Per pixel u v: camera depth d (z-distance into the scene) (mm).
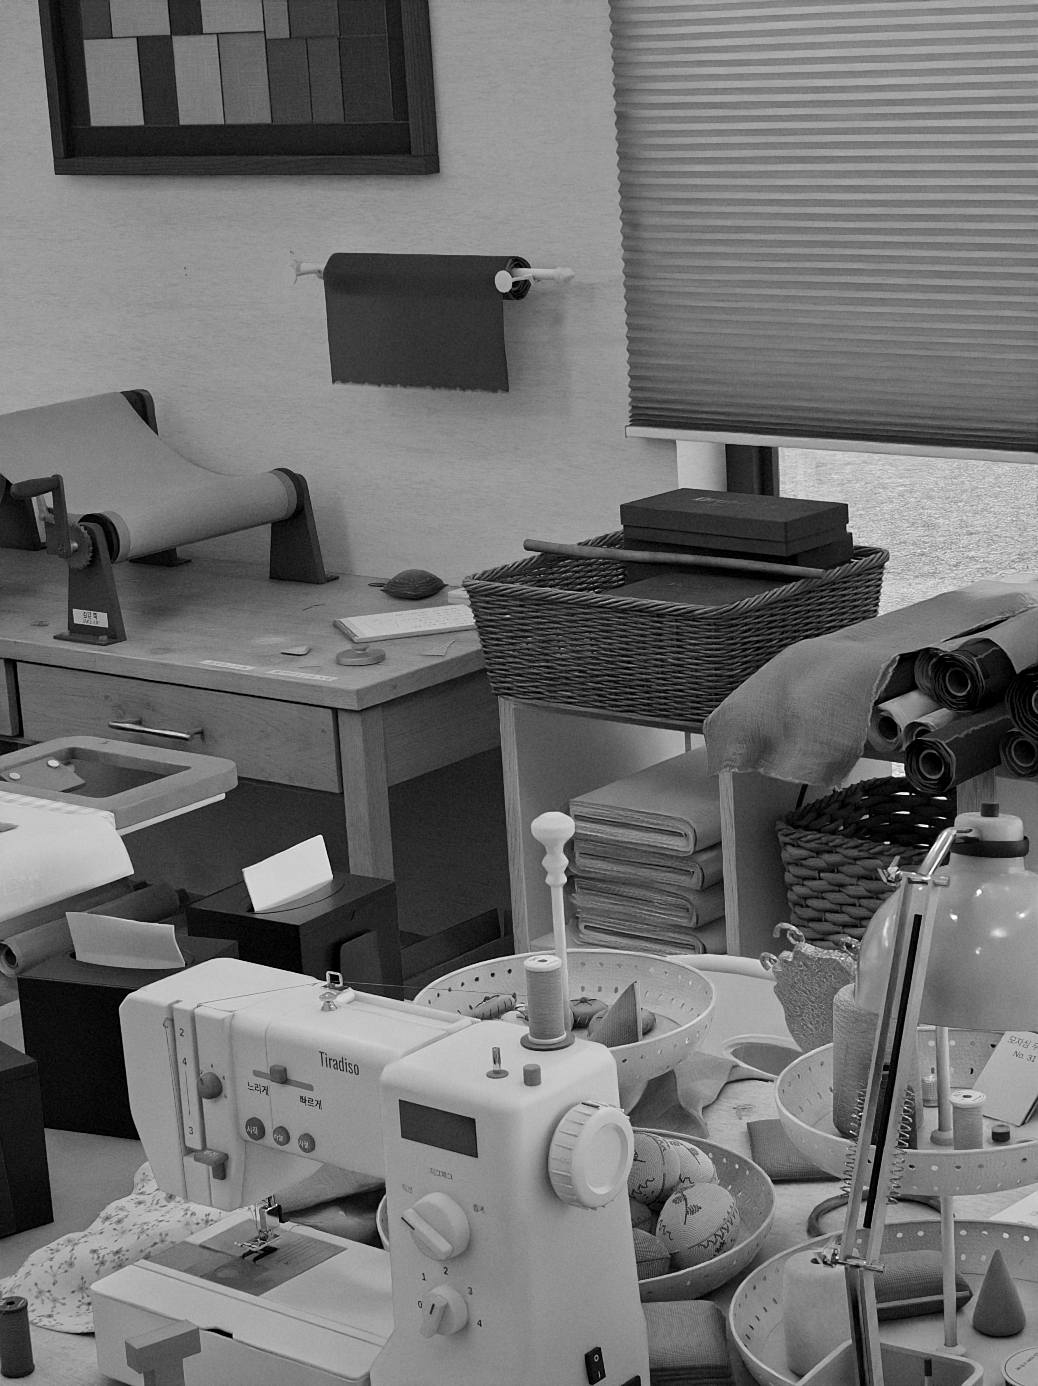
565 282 4373
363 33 4604
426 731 4264
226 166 4823
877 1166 1703
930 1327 2260
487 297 4435
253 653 4363
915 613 3938
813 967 2359
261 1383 2146
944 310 4035
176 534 4583
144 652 4413
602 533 4540
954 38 3937
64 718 4529
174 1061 2211
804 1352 2184
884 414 4139
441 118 4559
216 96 4832
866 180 4067
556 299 4495
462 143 4544
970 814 1811
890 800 4175
